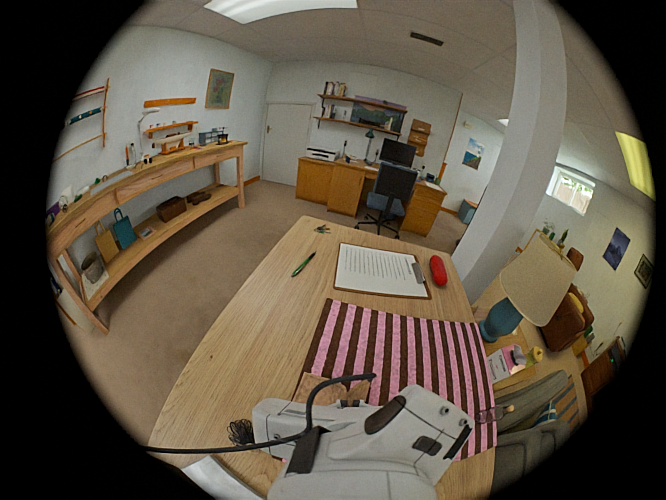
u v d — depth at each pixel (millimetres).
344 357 304
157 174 735
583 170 1017
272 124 2582
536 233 2399
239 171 1818
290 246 585
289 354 286
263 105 2380
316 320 375
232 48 1107
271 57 1739
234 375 206
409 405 57
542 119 269
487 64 831
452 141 2994
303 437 51
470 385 238
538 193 394
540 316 275
